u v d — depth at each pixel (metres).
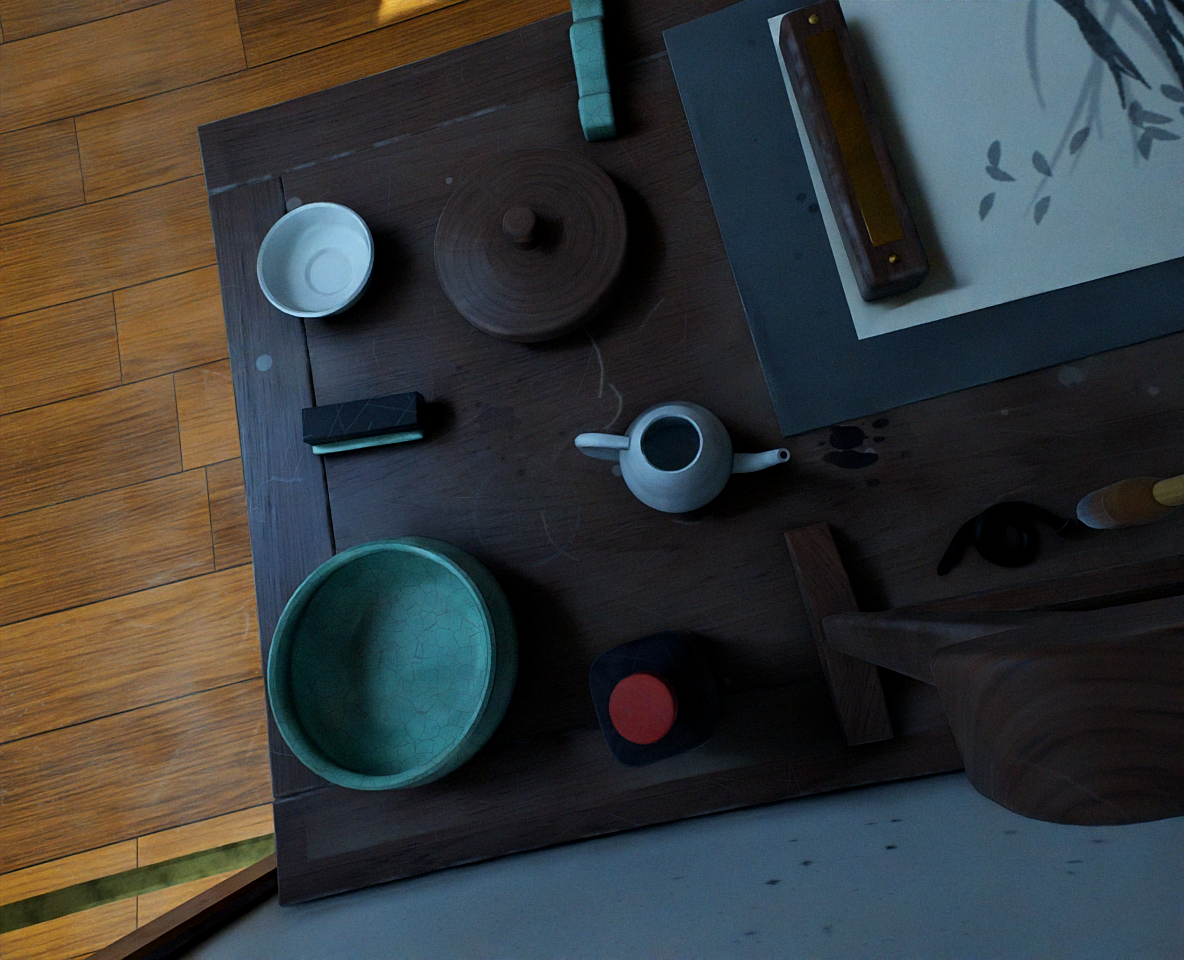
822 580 0.419
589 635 0.461
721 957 0.263
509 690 0.425
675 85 0.527
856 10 0.509
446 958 0.322
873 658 0.279
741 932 0.278
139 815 1.281
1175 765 0.088
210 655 1.318
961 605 0.381
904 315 0.463
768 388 0.471
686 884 0.339
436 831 0.453
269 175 0.569
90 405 1.459
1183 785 0.088
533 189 0.493
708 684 0.366
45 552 1.410
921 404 0.455
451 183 0.542
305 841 0.465
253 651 1.306
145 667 1.333
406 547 0.430
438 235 0.502
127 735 1.313
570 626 0.464
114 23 1.627
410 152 0.553
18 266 1.547
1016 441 0.442
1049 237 0.458
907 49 0.498
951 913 0.261
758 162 0.501
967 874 0.289
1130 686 0.090
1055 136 0.471
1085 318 0.447
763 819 0.412
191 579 1.353
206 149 0.582
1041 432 0.441
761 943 0.266
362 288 0.506
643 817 0.435
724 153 0.507
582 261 0.478
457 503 0.493
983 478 0.441
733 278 0.491
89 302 1.506
